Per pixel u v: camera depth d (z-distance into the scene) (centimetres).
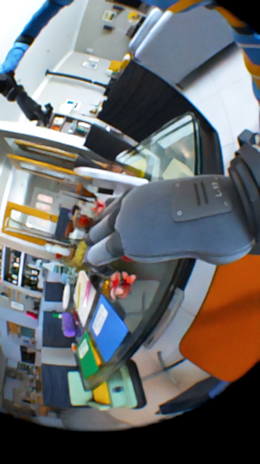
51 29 131.3
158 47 72.0
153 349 64.1
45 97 310.5
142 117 65.7
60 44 222.6
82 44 291.9
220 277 25.9
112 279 32.7
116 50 301.3
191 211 7.0
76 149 194.0
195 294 65.7
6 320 291.4
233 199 5.5
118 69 315.6
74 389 24.1
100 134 105.0
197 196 7.2
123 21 160.4
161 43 65.0
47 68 267.0
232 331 10.1
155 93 46.3
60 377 37.0
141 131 74.4
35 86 272.9
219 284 25.0
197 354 14.1
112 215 11.5
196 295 64.4
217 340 12.3
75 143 183.5
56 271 129.2
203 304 26.6
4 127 161.4
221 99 65.7
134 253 8.6
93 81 304.2
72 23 166.8
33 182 669.6
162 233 7.6
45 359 134.8
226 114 64.2
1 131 168.3
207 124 41.7
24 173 522.5
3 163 285.5
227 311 16.6
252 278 14.4
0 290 322.3
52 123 311.7
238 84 39.6
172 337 58.5
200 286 65.3
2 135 183.2
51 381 31.5
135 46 89.6
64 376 38.6
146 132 73.5
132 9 100.9
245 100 39.4
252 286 13.1
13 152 268.4
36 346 277.3
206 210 6.3
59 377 36.9
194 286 70.2
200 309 27.9
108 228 12.1
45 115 35.0
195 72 92.1
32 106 32.8
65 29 171.9
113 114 71.6
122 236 9.3
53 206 687.9
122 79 47.4
